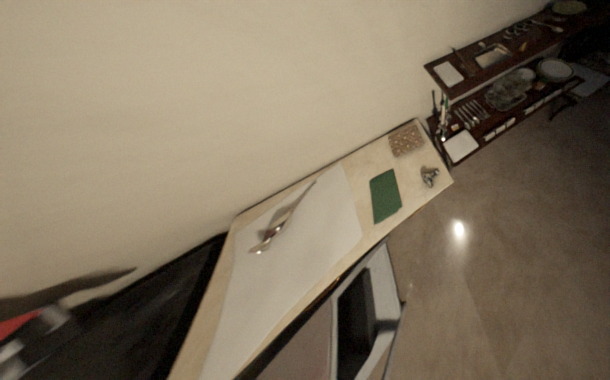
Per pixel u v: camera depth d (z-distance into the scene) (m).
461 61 0.656
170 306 0.709
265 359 1.150
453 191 1.501
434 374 1.061
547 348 1.094
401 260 1.268
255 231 0.735
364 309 1.013
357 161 0.864
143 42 0.300
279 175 0.721
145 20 0.286
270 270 0.667
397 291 1.196
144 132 0.393
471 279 1.205
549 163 1.618
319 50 0.402
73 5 0.267
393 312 1.062
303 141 0.628
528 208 1.413
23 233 0.467
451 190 1.507
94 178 0.429
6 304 0.595
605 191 1.490
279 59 0.378
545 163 1.619
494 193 1.480
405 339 1.111
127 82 0.329
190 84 0.355
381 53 0.502
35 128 0.342
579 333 1.123
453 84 0.570
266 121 0.485
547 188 1.496
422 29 0.517
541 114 1.950
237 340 0.605
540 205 1.425
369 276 1.126
